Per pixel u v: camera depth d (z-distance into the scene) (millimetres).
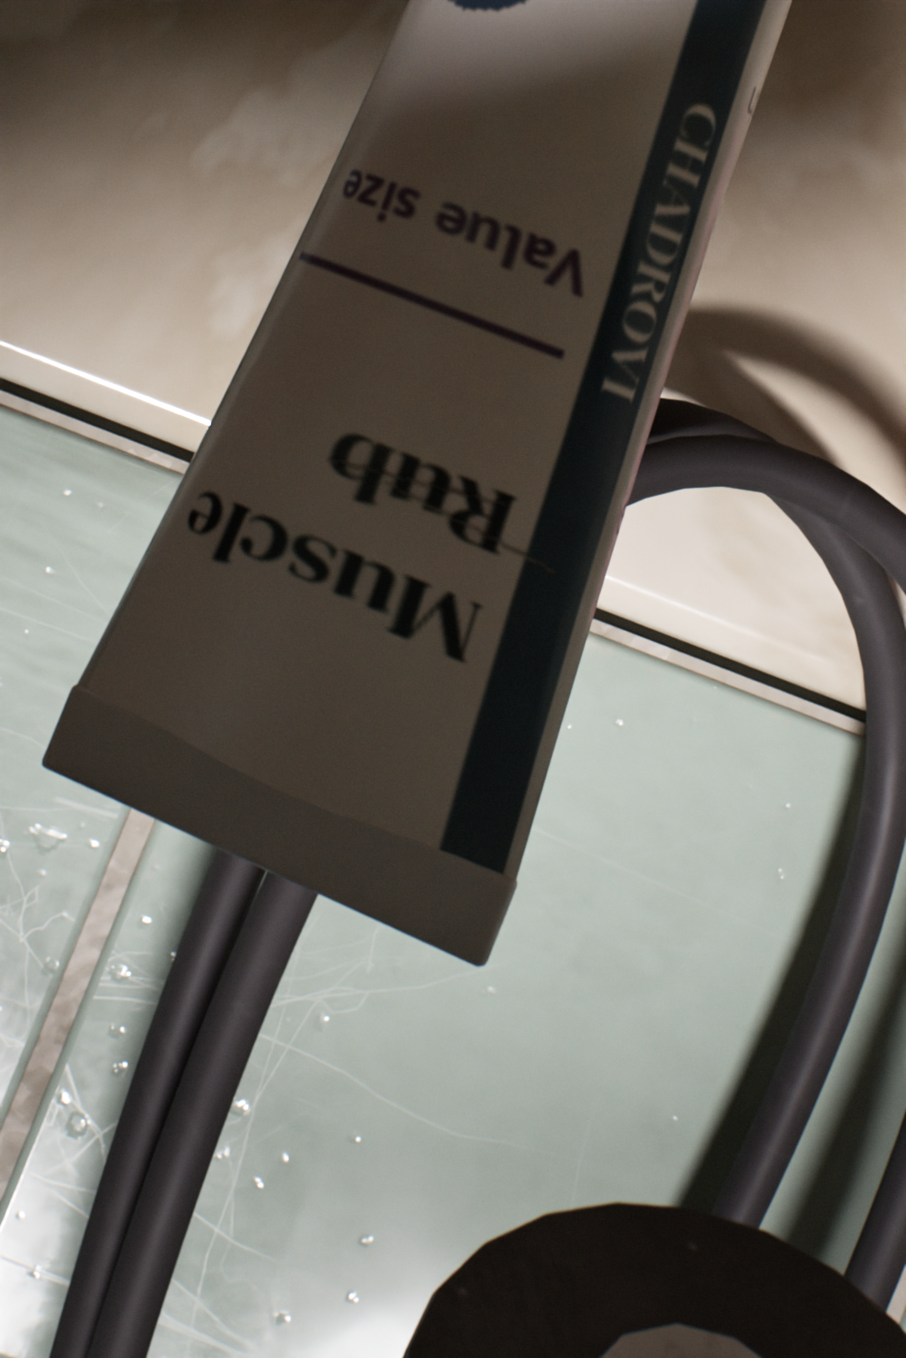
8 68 340
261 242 344
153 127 342
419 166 203
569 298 200
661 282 201
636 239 200
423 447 202
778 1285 100
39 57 341
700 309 350
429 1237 355
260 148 344
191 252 342
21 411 354
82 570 353
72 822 351
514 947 358
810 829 363
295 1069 354
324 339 205
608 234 200
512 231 201
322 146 345
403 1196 355
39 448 352
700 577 349
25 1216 349
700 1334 97
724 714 362
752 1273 100
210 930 314
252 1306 352
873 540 319
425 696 200
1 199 340
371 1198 355
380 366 203
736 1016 361
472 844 199
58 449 353
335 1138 354
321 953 355
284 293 208
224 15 344
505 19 201
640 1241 101
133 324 341
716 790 362
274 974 303
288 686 203
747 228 351
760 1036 362
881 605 340
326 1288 354
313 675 203
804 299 352
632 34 199
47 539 352
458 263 202
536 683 199
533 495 200
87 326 341
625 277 200
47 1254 349
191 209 343
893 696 341
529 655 199
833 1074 363
